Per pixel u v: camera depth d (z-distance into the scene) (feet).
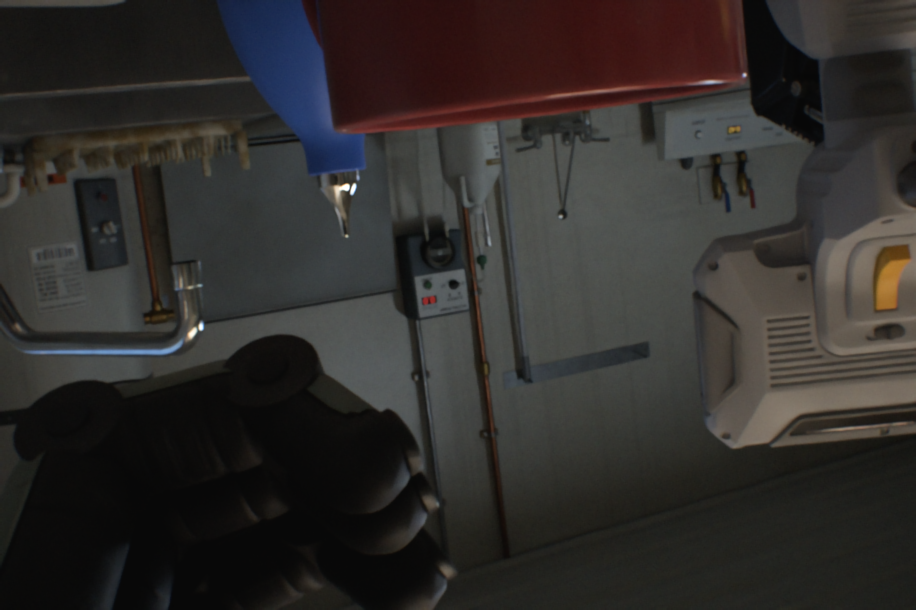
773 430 1.751
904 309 1.661
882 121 1.572
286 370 0.492
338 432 0.461
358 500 0.458
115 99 5.111
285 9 0.972
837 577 11.256
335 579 0.552
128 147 5.752
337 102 0.670
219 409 0.485
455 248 11.968
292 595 0.573
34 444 0.482
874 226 1.512
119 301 9.121
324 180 1.057
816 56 1.577
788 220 14.447
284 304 11.363
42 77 3.287
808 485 14.213
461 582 12.335
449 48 0.595
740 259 1.690
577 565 12.262
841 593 10.861
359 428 0.461
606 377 13.330
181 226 10.747
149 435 0.483
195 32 3.475
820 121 1.974
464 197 10.543
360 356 11.922
